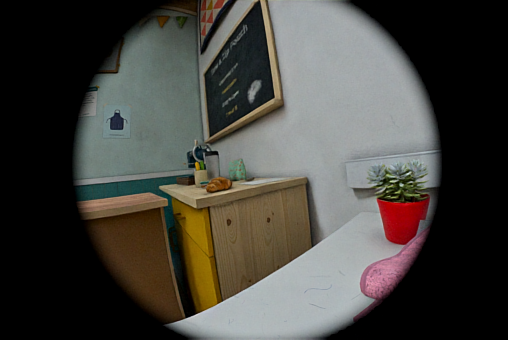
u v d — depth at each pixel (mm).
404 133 444
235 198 507
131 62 1437
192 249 622
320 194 706
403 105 436
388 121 478
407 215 261
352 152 584
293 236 665
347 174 567
